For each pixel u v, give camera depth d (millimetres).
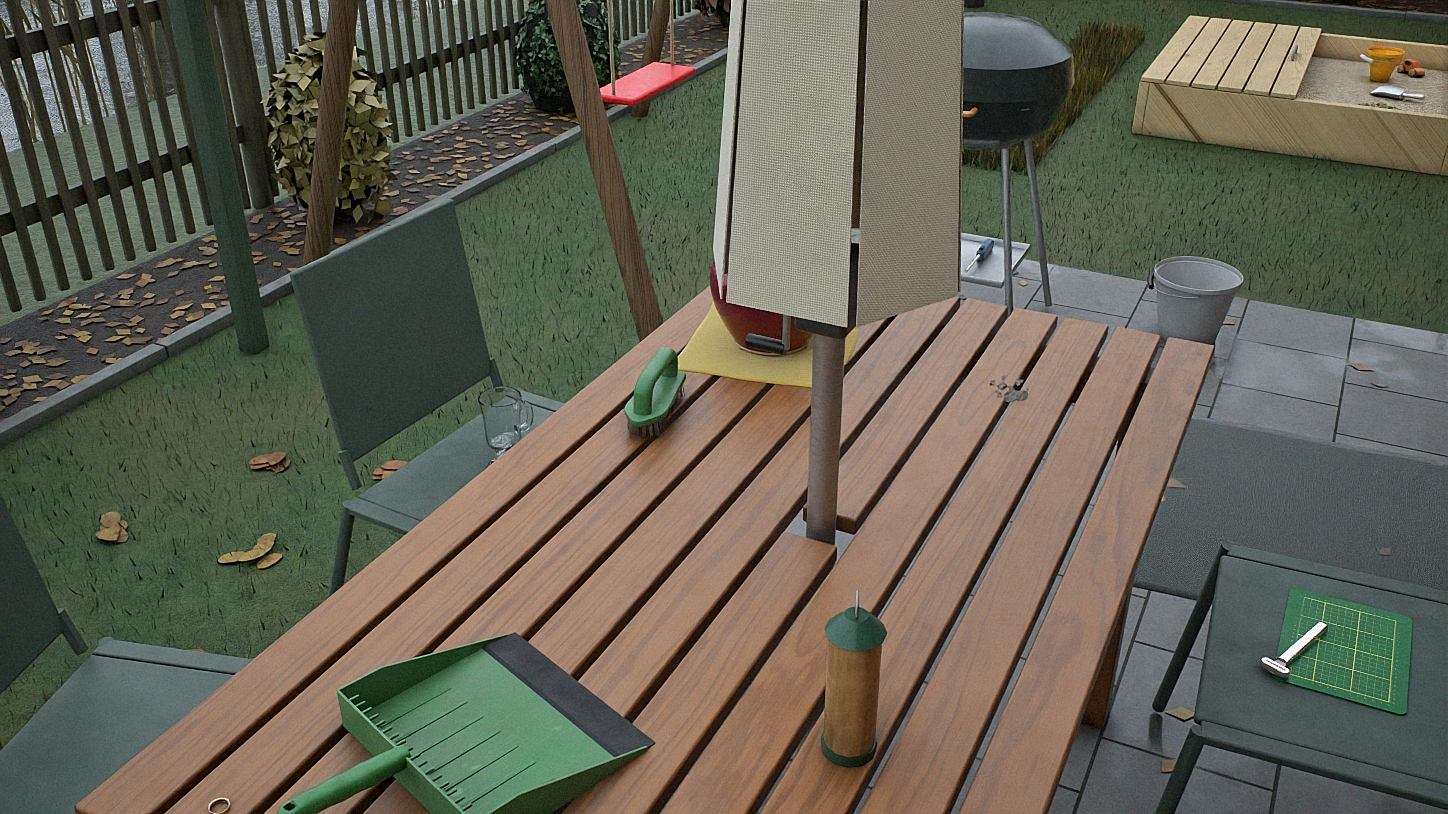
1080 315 3908
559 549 1613
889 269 1353
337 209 4623
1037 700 1378
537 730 1333
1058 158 5158
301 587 2751
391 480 2339
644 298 3467
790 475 1762
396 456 3208
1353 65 5915
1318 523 2958
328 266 2197
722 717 1375
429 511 2254
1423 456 3211
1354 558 2841
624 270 3448
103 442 3265
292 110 4244
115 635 2614
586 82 3273
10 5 3633
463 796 1197
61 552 2859
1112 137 5389
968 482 1747
